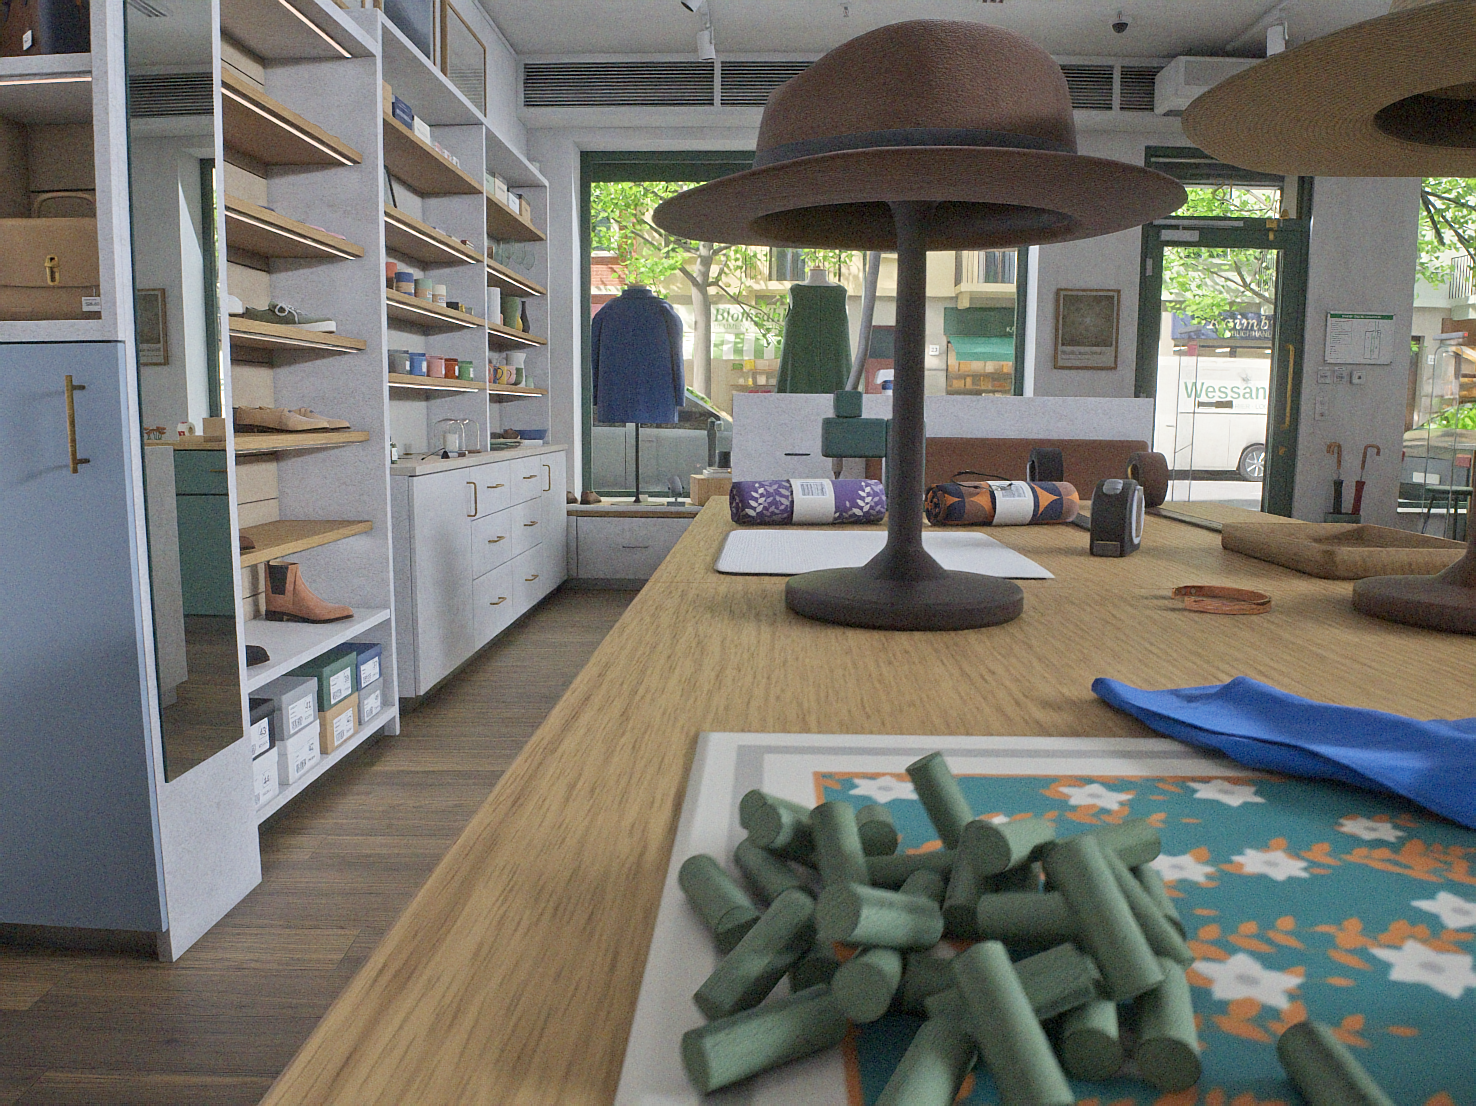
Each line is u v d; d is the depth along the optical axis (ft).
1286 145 2.239
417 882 7.526
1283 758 1.131
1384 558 2.575
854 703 1.448
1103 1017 0.622
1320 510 21.794
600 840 0.974
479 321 14.806
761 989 0.661
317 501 10.649
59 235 6.117
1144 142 20.900
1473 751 1.067
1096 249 21.227
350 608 10.076
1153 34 18.637
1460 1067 0.614
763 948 0.675
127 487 5.852
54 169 6.732
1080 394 21.640
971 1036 0.624
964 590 2.019
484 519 14.116
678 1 17.574
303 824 8.543
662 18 18.362
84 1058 5.304
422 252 14.063
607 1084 0.614
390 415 13.873
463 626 13.204
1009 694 1.499
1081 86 20.025
